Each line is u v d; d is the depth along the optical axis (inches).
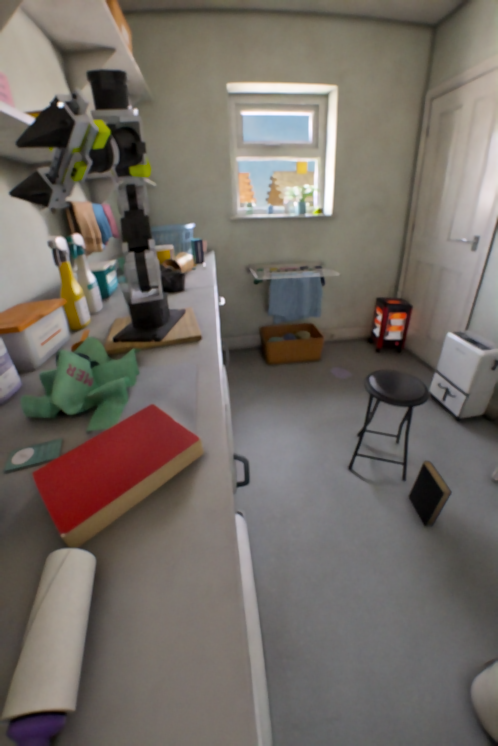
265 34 62.37
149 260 24.60
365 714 25.72
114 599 8.45
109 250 64.14
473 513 45.15
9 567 9.20
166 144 72.79
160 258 62.58
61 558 8.10
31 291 34.60
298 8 59.08
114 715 6.02
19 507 11.46
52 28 35.68
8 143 24.61
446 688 26.73
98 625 7.78
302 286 82.97
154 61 62.79
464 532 42.45
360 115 73.70
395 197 86.14
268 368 93.70
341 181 82.50
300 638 32.43
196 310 34.36
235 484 34.98
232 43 62.70
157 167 75.41
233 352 104.82
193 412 17.06
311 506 49.71
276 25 61.58
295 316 89.93
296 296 85.78
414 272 91.77
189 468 13.50
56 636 6.38
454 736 23.46
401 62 67.60
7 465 13.44
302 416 72.03
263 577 39.46
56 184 15.17
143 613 8.12
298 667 29.83
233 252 90.12
